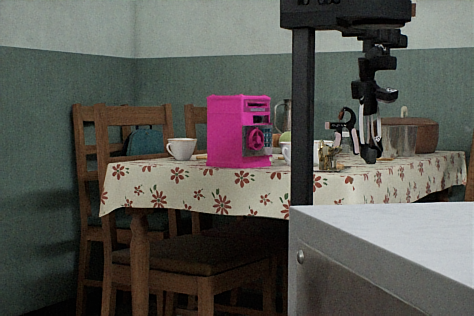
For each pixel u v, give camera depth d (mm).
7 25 2902
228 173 1990
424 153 2706
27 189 3033
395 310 365
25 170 3019
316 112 3174
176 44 3489
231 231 2800
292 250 531
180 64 3486
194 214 2849
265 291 2560
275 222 3023
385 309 376
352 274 419
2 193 2918
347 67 3094
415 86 2963
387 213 501
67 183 3236
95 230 3171
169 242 2569
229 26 3347
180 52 3481
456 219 476
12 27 2925
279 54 3238
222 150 2076
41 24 3059
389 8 1417
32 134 3043
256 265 2471
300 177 1477
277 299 3313
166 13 3504
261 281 3360
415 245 385
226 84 3375
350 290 423
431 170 2426
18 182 2989
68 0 3191
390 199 2065
